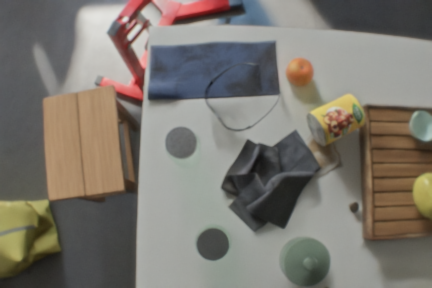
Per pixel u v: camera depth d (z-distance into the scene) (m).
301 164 0.737
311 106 0.766
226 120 0.762
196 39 0.798
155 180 0.741
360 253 0.707
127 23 1.139
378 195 0.684
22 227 1.189
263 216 0.710
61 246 1.434
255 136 0.755
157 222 0.725
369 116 0.714
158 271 0.707
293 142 0.750
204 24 1.611
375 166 0.694
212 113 0.766
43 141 1.519
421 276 0.693
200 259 0.711
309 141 0.752
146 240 0.719
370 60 0.786
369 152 0.696
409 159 0.696
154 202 0.733
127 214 1.458
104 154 1.047
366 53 0.789
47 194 1.476
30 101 1.555
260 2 1.631
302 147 0.748
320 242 0.645
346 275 0.699
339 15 1.617
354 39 0.796
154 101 0.772
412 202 0.679
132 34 1.607
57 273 1.413
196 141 0.633
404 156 0.697
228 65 0.783
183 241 0.718
